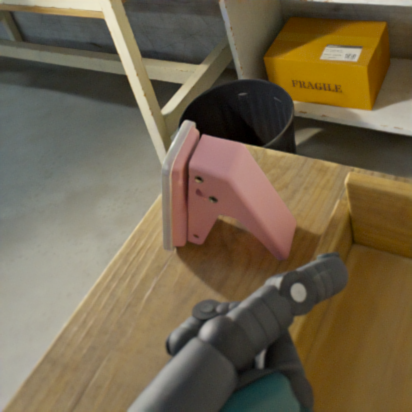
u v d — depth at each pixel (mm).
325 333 343
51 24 2537
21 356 1324
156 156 1797
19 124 2146
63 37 2548
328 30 1618
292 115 1334
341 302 357
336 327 344
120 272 428
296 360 214
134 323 389
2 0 1570
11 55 2252
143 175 1738
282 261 401
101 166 1823
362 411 303
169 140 1596
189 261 420
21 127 2126
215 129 1555
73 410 349
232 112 1553
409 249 366
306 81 1562
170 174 371
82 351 381
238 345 206
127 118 2006
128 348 375
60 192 1768
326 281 231
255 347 210
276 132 1541
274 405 192
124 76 2246
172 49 2212
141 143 1870
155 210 472
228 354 203
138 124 1960
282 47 1604
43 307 1424
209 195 385
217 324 211
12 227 1691
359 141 1630
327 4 1722
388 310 345
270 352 218
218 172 370
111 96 2149
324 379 321
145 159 1798
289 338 226
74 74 2357
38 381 371
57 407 353
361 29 1580
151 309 395
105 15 1370
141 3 2149
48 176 1847
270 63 1588
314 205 435
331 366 326
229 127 1570
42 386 367
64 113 2132
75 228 1623
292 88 1603
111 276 427
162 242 442
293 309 220
